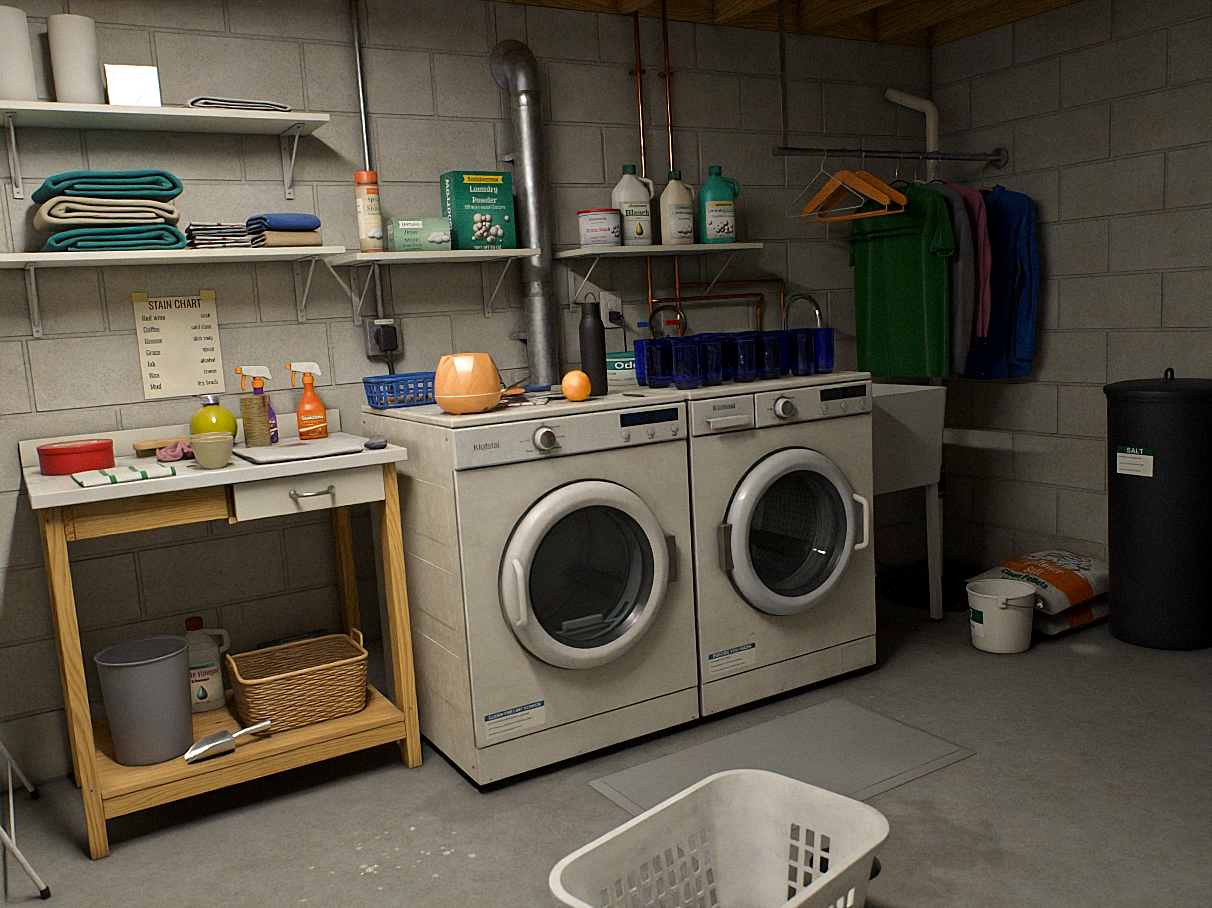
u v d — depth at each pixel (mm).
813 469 3015
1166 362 3602
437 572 2671
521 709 2639
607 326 3620
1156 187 3555
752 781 2061
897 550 4485
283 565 3131
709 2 3713
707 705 2954
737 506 2898
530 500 2594
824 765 2650
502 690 2606
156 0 2802
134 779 2464
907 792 2501
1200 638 3321
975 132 4159
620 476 2725
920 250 3751
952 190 3709
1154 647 3357
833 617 3172
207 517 2465
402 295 3236
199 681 2857
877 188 3637
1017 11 3928
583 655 2664
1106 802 2397
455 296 3326
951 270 3727
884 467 3509
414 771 2779
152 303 2867
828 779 2574
